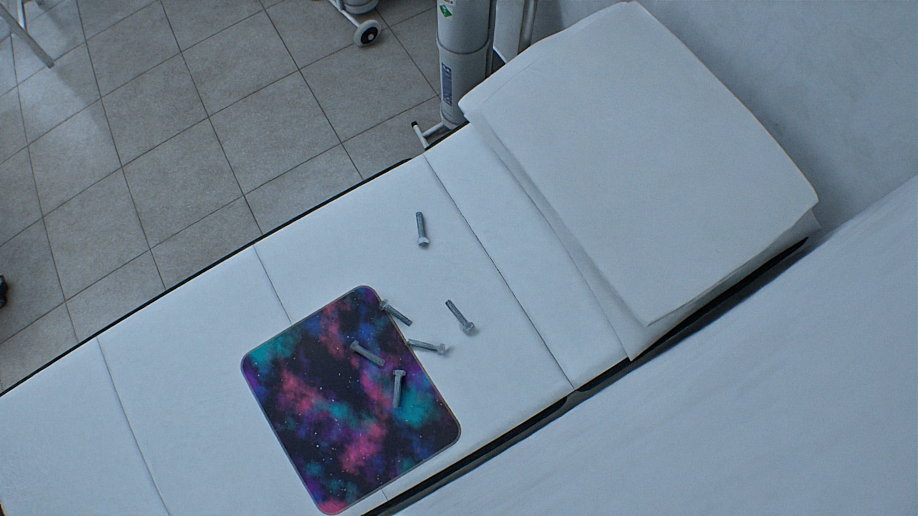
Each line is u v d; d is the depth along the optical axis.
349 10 2.113
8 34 2.204
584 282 1.028
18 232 1.883
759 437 0.180
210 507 0.922
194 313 1.031
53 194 1.933
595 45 0.952
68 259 1.852
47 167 1.970
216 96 2.062
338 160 1.977
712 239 0.841
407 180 1.118
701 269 0.835
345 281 1.055
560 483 0.340
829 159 0.902
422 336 1.025
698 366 0.472
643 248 0.865
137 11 2.213
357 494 0.935
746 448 0.178
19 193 1.935
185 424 0.966
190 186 1.943
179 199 1.927
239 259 1.065
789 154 0.991
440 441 0.966
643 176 0.886
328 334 1.020
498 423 0.980
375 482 0.942
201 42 2.147
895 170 0.774
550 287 1.039
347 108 2.043
